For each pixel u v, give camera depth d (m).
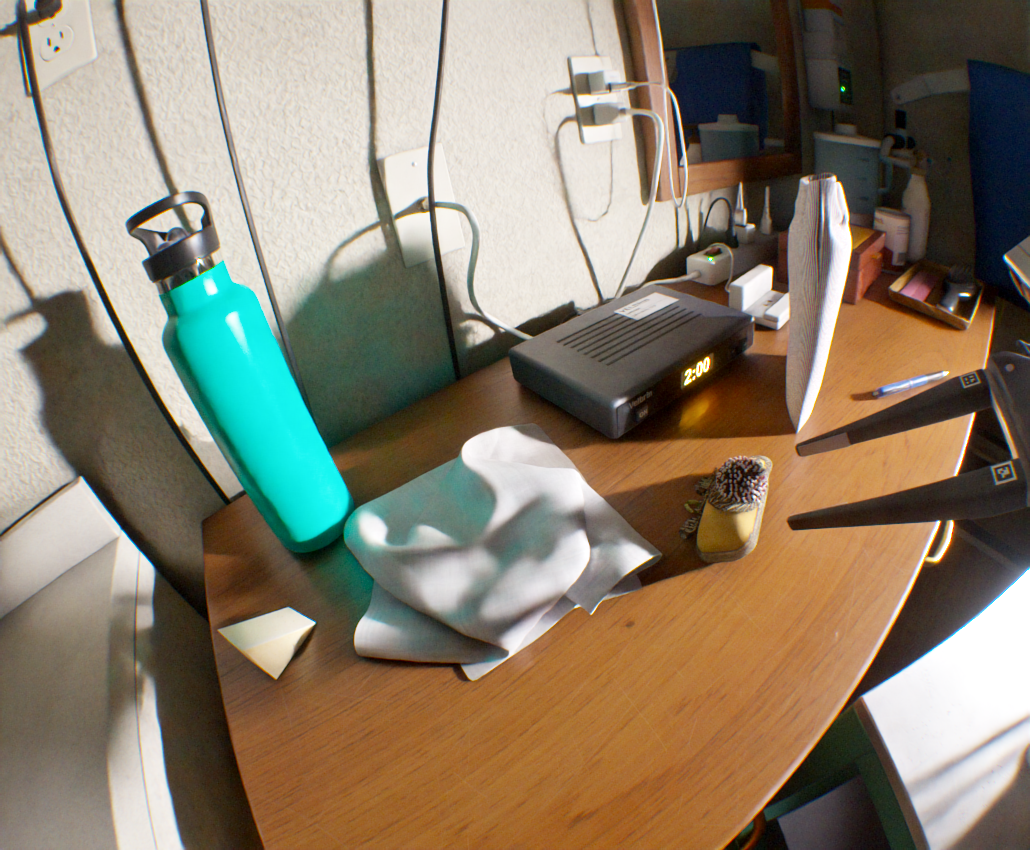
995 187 0.582
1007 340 0.941
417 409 0.477
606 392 0.363
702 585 0.258
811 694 0.185
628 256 0.603
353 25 0.294
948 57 0.635
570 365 0.406
